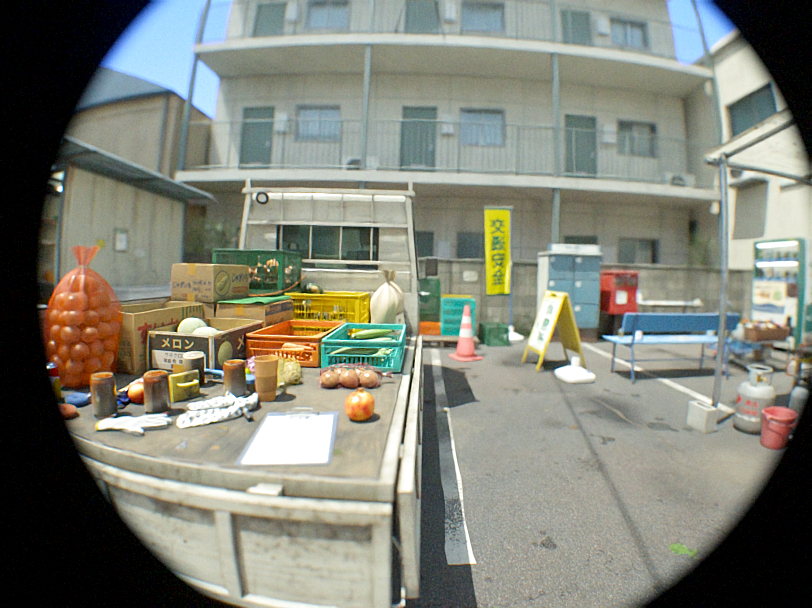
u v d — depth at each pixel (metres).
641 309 6.265
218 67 7.527
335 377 1.328
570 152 8.239
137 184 4.726
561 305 3.937
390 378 1.485
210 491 0.679
